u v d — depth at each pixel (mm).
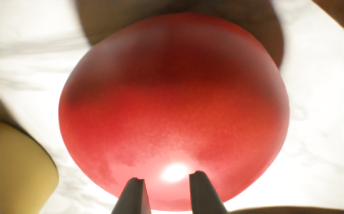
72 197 260
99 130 136
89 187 249
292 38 159
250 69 138
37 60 202
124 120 131
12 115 231
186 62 132
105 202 253
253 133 135
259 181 207
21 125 234
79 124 140
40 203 238
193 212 90
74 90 144
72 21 183
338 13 106
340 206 202
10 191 219
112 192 149
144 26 143
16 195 221
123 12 173
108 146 135
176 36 136
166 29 139
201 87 131
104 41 152
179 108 129
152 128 129
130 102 131
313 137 183
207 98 130
